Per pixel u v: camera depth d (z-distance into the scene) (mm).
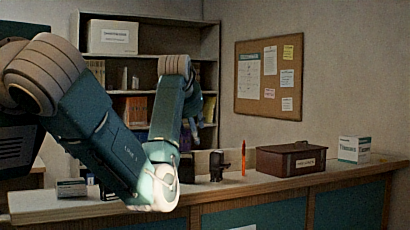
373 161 1876
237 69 3264
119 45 3062
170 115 853
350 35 2239
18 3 2954
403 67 1934
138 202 738
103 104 602
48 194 1233
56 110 546
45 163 3171
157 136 829
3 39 577
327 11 2388
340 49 2313
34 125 644
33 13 3022
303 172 1588
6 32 582
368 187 1911
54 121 577
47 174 3185
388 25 2001
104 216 1256
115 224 1285
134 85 3189
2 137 598
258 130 3063
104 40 2999
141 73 3501
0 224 3000
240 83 3231
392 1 1966
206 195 1327
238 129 3304
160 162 793
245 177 1547
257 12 3022
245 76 3167
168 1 3595
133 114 3177
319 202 1741
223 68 3482
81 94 564
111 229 1275
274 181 1488
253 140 3124
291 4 2677
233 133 3372
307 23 2550
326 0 2389
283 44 2749
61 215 1093
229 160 1761
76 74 556
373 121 2119
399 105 1966
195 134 1116
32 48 528
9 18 2931
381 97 2067
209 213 1458
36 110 539
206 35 3659
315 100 2516
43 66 515
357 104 2216
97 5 3277
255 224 1564
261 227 1586
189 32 3698
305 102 2599
